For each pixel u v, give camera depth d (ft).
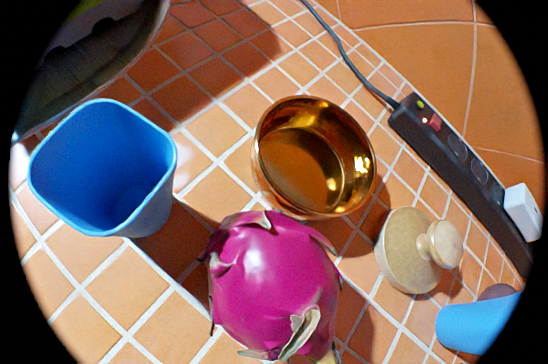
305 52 1.096
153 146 0.457
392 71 1.290
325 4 1.270
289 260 0.435
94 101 0.374
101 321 0.514
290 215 0.701
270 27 1.087
